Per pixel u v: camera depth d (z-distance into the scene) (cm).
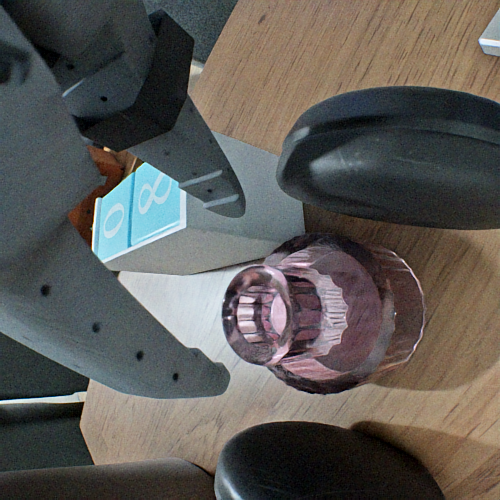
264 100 21.4
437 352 12.1
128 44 5.6
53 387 62.8
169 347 5.9
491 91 11.3
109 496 15.2
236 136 23.1
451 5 12.5
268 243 16.2
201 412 22.2
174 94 6.6
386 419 13.0
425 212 9.0
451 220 9.4
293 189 10.1
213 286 22.8
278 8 21.7
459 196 6.9
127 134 6.9
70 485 15.1
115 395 33.4
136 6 5.7
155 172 15.8
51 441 57.6
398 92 7.1
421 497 8.7
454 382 11.3
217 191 9.3
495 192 6.5
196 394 6.5
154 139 7.5
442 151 6.5
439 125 6.5
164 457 25.3
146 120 6.5
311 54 18.8
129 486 16.7
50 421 60.6
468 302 11.5
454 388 11.3
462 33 12.2
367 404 13.8
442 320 12.1
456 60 12.4
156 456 26.2
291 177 9.3
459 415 10.9
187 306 24.8
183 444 23.4
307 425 13.3
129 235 17.2
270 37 21.9
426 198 7.4
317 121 8.3
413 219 10.8
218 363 7.5
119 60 5.5
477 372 10.8
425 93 6.8
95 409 38.0
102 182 110.4
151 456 26.9
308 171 8.5
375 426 13.3
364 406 13.9
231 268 21.6
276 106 20.5
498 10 10.3
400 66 14.4
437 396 11.7
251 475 9.4
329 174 8.0
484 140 6.4
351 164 7.5
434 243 12.8
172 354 5.9
